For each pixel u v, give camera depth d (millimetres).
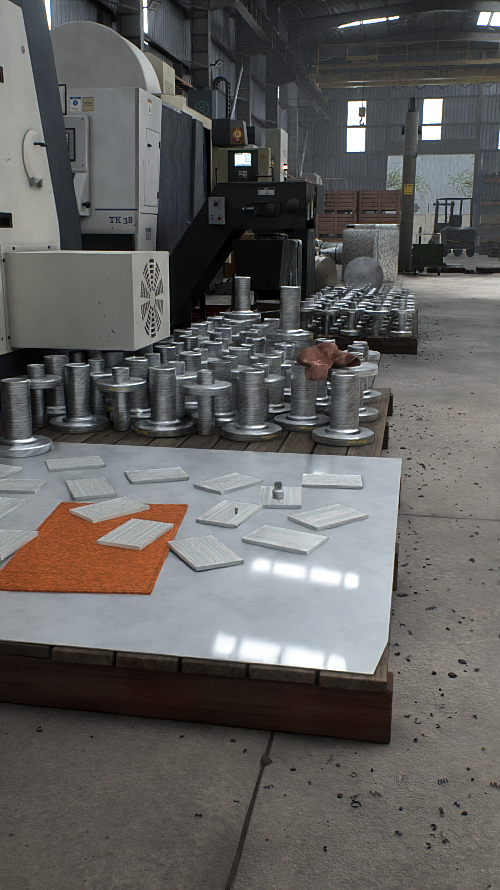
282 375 3504
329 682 1373
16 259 3295
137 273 3281
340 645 1464
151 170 6481
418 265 17385
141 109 6187
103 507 2155
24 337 3365
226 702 1428
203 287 6805
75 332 3321
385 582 1730
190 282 6469
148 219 6483
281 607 1612
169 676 1436
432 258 17252
